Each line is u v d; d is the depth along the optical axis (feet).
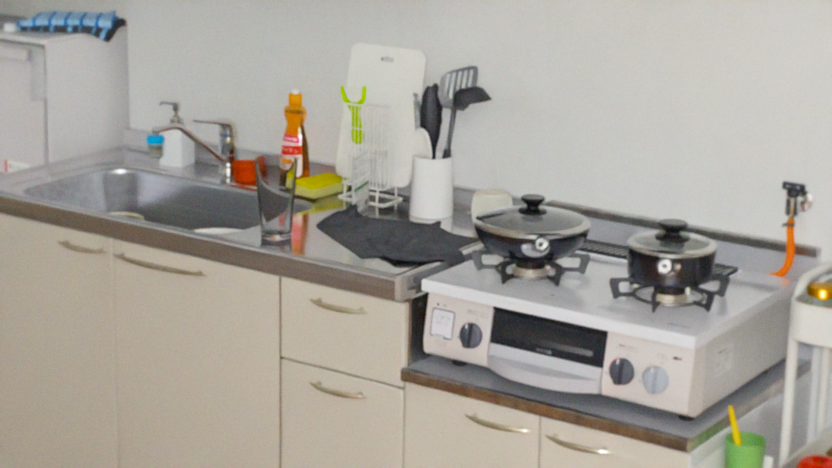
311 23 13.156
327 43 13.110
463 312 10.821
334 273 11.173
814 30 10.956
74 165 13.717
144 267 12.181
